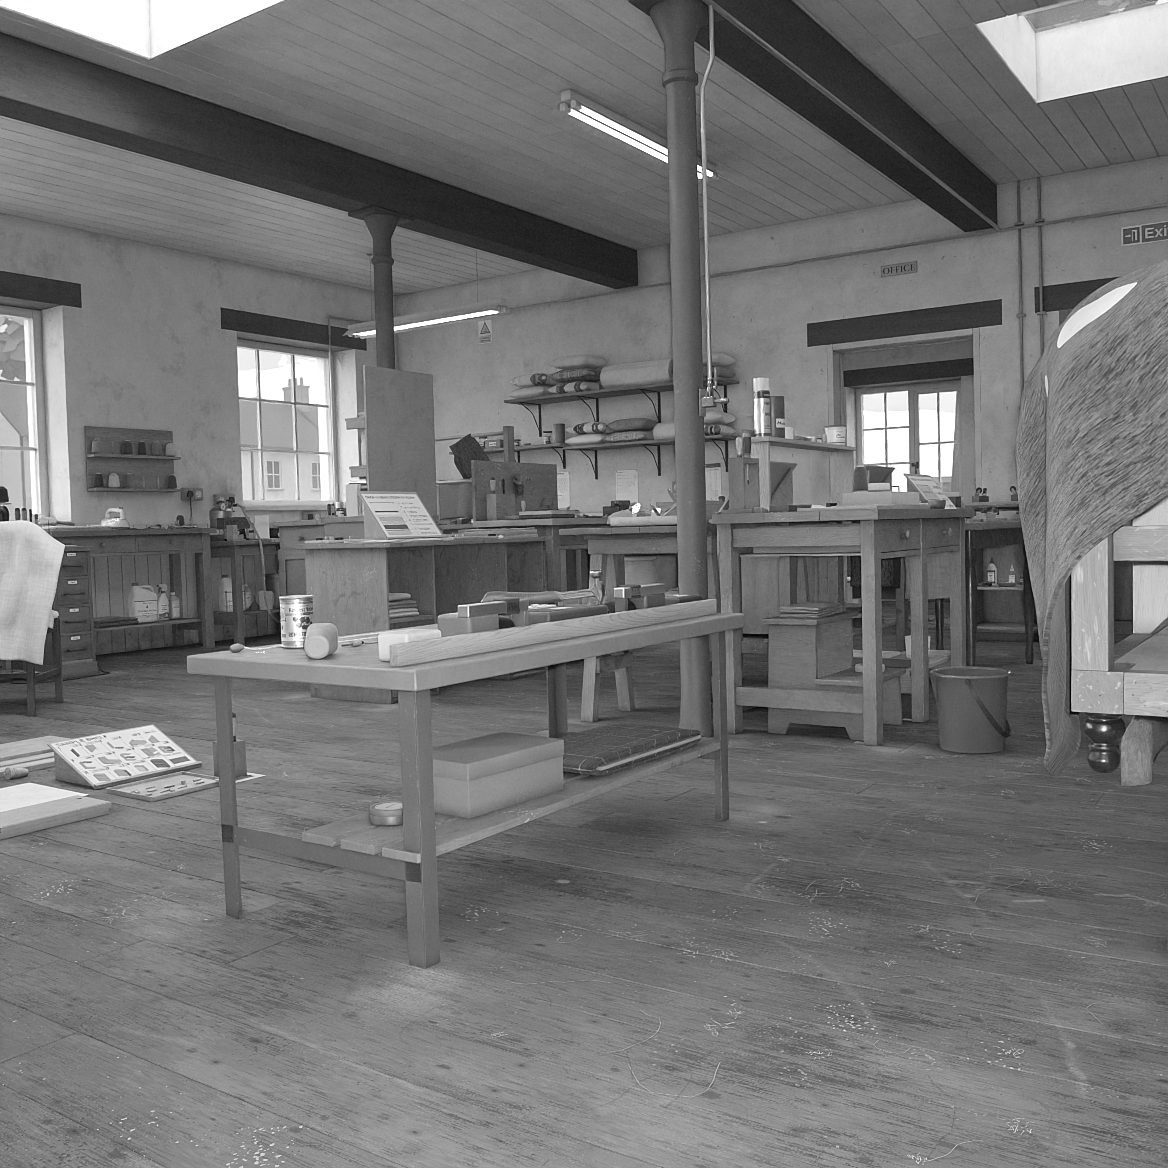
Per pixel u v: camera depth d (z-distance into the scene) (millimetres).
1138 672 1573
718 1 4159
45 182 6796
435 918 2103
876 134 5472
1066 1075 1601
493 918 2349
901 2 4748
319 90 5541
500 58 5234
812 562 8157
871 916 2290
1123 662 1699
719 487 8722
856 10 4817
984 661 6282
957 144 6603
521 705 5196
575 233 8297
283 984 2023
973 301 7569
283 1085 1645
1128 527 1602
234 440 8991
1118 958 2023
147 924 2355
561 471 9553
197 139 5574
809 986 1954
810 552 4194
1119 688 1583
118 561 8144
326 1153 1458
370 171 6567
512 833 3006
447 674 2072
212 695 5796
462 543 5661
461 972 2063
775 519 4144
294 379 9872
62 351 7788
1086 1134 1443
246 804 3407
